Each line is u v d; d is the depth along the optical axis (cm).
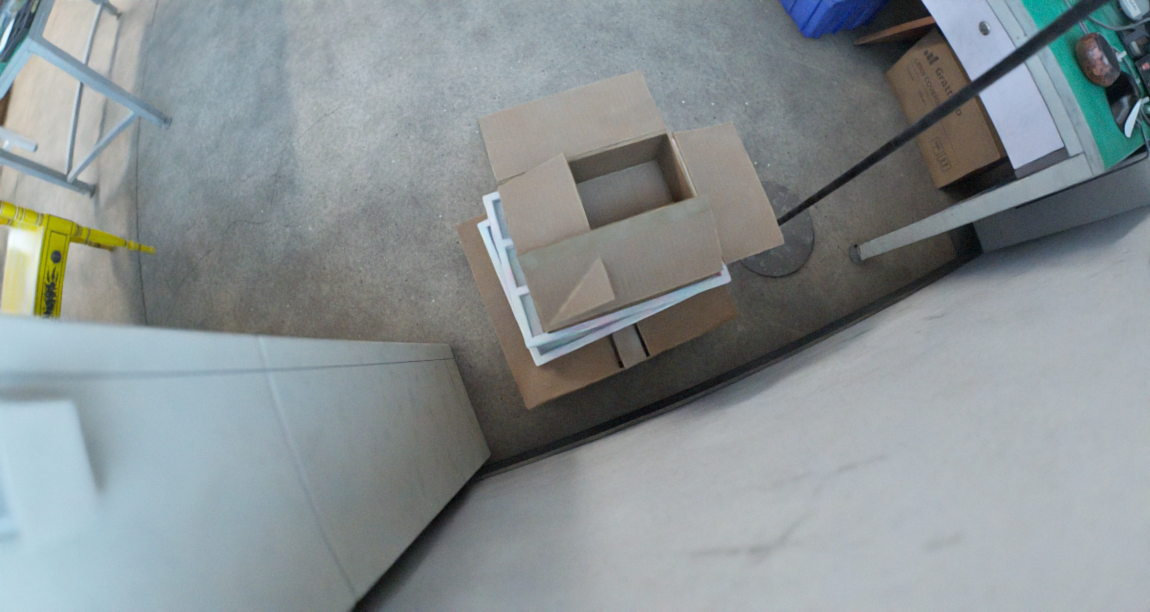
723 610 25.9
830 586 23.2
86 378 17.4
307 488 39.0
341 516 42.3
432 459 74.2
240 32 123.7
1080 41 36.8
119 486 17.4
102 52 124.6
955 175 110.7
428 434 77.2
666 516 45.9
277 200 117.0
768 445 54.2
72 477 12.1
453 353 113.6
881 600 19.5
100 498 15.4
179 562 19.6
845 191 119.9
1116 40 41.2
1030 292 53.7
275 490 33.9
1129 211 53.5
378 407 62.6
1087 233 61.0
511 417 112.2
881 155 64.8
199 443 26.8
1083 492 15.5
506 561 47.7
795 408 63.9
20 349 12.2
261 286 114.3
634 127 74.2
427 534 67.8
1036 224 84.2
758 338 115.2
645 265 69.2
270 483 33.6
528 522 59.7
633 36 123.6
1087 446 18.4
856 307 116.5
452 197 117.7
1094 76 36.7
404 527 54.6
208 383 30.4
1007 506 19.8
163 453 22.6
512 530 58.3
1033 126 49.0
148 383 23.4
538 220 70.4
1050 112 44.2
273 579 28.0
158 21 125.6
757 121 121.5
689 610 27.4
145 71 122.6
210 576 21.7
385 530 49.7
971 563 17.7
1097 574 10.2
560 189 69.2
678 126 120.7
